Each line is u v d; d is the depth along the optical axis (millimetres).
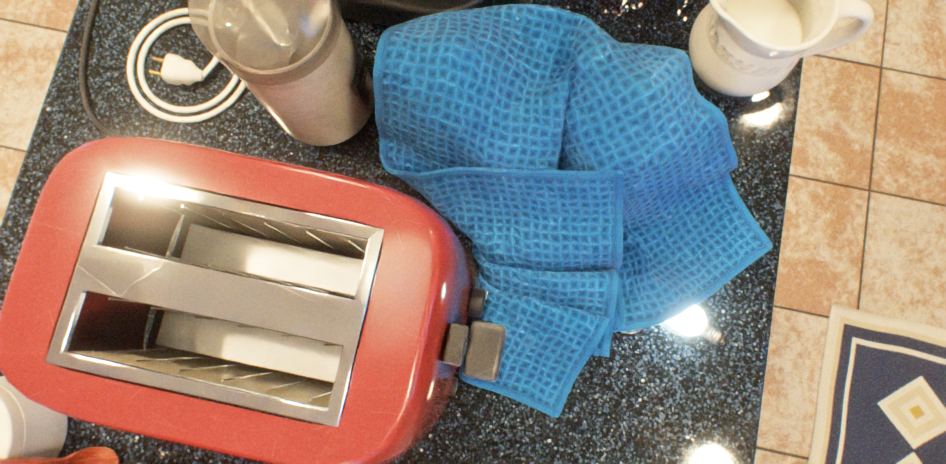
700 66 511
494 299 486
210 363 405
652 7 571
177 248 514
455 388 464
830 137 1497
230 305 330
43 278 335
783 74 492
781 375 1399
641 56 422
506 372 505
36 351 328
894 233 1453
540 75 440
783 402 1388
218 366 380
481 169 443
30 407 476
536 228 468
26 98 1536
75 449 507
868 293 1429
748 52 463
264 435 319
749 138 548
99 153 347
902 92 1515
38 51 1557
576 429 506
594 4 572
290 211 339
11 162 1507
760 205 537
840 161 1486
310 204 341
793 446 1372
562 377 506
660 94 399
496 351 353
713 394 509
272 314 329
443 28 419
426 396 339
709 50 493
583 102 418
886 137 1495
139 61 561
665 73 403
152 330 505
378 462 326
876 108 1510
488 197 470
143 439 508
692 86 424
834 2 448
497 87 420
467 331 350
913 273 1436
